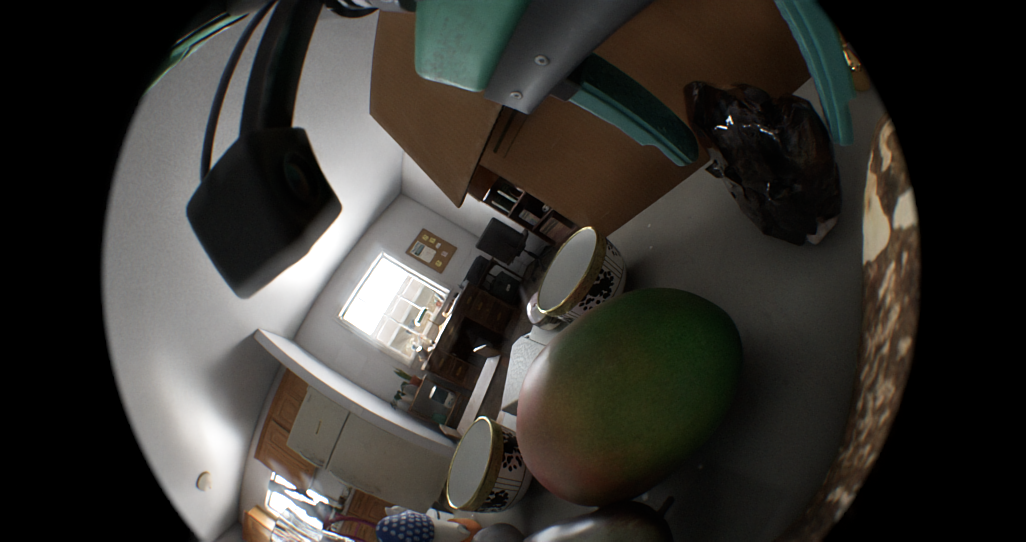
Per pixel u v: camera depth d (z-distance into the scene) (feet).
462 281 10.916
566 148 0.954
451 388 9.504
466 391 9.696
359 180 7.505
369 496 5.048
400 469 5.537
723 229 0.427
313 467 5.127
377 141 7.068
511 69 0.186
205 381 2.432
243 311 4.015
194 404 1.803
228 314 3.387
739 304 0.324
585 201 1.152
